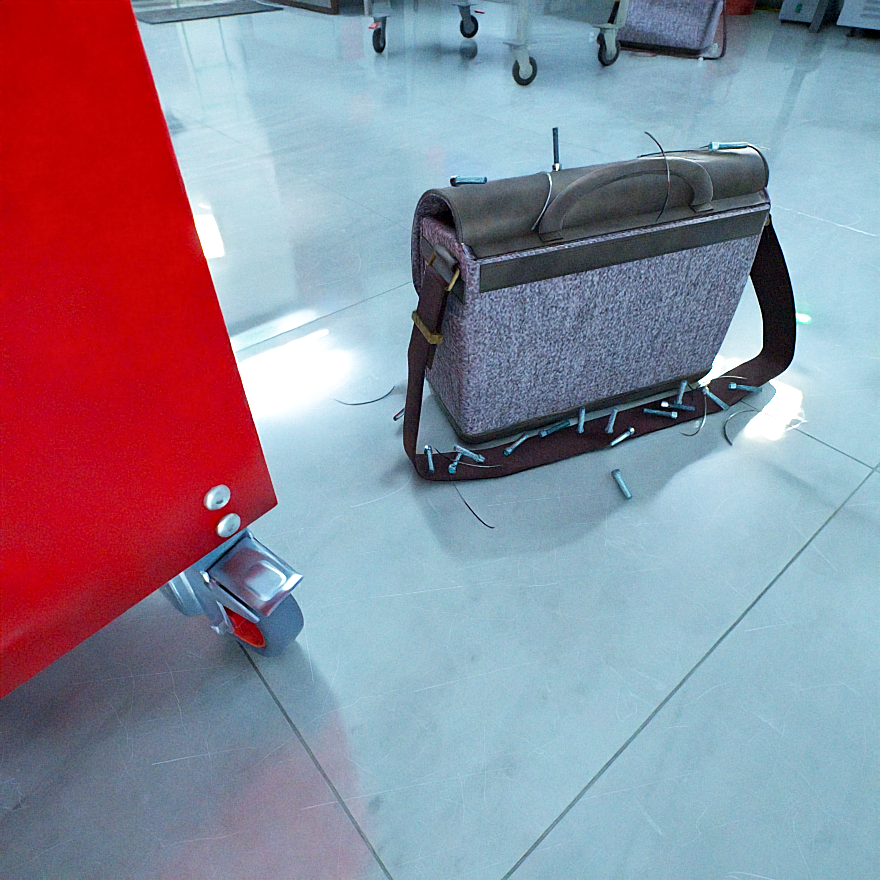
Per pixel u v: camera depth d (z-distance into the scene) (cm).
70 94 20.8
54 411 25.4
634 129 150.6
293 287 91.8
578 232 53.2
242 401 33.1
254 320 84.8
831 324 82.9
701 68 200.8
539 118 158.4
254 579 39.8
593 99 172.3
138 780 41.0
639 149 139.0
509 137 146.5
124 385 27.3
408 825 38.9
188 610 44.3
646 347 64.3
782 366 72.9
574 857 37.5
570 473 62.2
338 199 117.9
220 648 48.1
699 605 50.6
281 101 173.2
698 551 54.7
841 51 219.7
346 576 53.0
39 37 19.4
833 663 46.8
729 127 151.2
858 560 53.9
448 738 42.8
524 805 39.7
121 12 20.8
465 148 140.5
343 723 43.7
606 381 65.7
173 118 161.0
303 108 167.5
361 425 68.0
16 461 25.2
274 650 43.6
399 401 71.1
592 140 144.3
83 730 43.4
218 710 44.4
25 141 20.4
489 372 57.9
